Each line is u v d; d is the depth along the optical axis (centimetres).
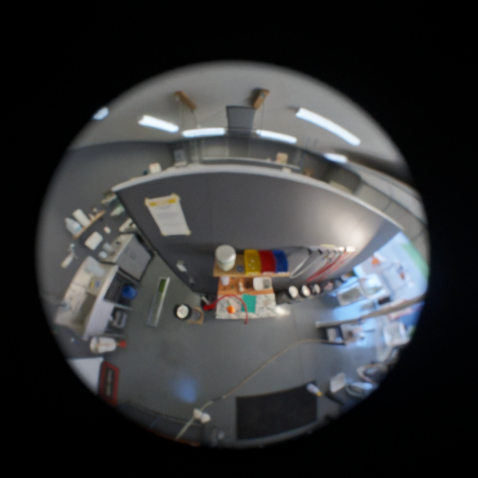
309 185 39.6
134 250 172.3
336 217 52.4
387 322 105.2
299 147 268.6
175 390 78.5
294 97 35.8
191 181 40.6
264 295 104.0
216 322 156.8
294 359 113.3
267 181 41.0
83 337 44.1
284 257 80.3
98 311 78.4
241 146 293.6
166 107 53.5
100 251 121.5
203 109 76.7
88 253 97.2
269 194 46.3
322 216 53.5
